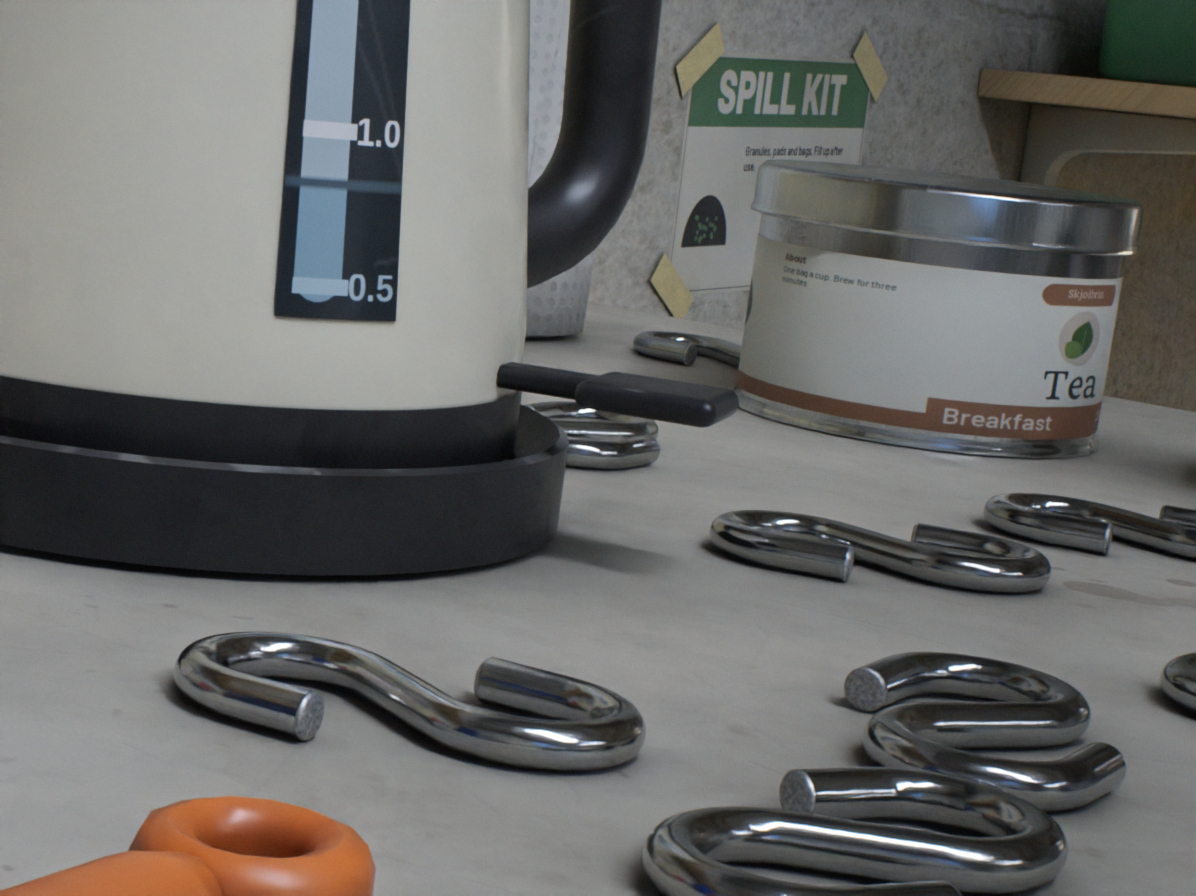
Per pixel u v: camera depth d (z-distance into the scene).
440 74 0.484
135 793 0.337
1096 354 0.735
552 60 0.868
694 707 0.411
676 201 1.276
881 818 0.357
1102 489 0.683
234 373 0.473
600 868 0.325
